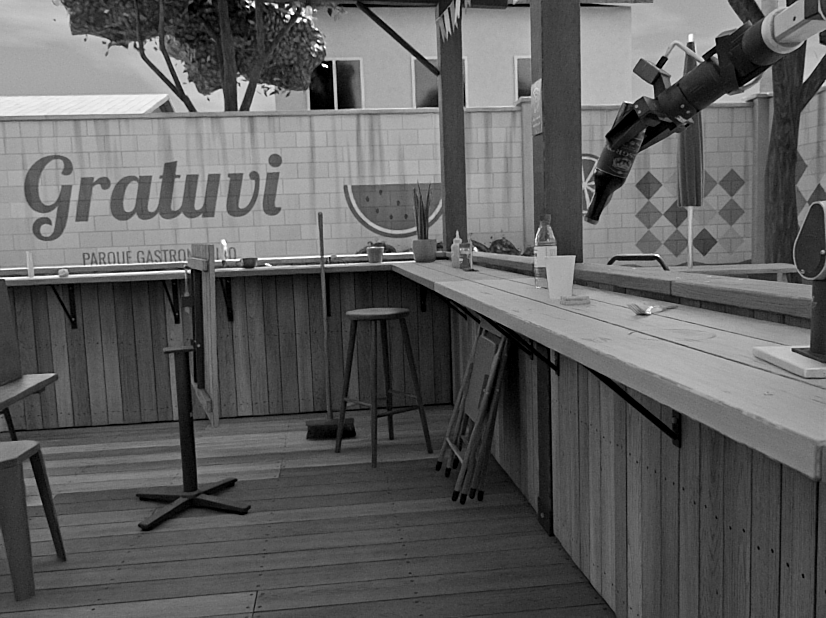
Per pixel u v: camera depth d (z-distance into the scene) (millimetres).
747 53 1003
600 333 1218
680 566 1709
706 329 1219
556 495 2647
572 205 2597
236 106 11905
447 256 4648
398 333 4752
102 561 2639
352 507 3074
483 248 9402
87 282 4117
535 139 2655
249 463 3729
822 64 7271
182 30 12957
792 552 1281
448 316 4772
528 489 3030
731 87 1058
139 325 4562
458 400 3396
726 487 1489
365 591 2345
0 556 2714
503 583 2364
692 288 1550
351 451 3871
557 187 2584
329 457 3780
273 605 2277
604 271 2062
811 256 858
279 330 4662
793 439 615
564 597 2261
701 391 773
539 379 2752
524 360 2997
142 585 2443
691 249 6052
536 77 2606
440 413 4613
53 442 4264
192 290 3149
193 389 4638
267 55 11388
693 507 1633
